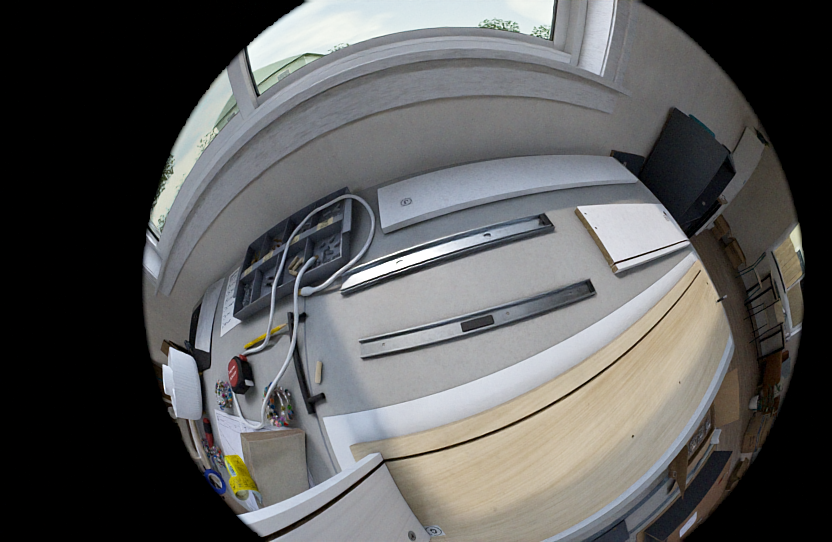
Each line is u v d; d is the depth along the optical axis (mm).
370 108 228
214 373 145
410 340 224
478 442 160
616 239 282
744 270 1104
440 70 205
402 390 199
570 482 130
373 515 69
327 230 283
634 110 322
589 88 264
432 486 134
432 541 88
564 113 350
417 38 172
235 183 163
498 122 354
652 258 274
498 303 247
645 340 202
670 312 219
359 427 171
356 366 208
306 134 204
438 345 224
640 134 417
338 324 230
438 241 279
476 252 281
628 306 242
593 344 220
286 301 242
